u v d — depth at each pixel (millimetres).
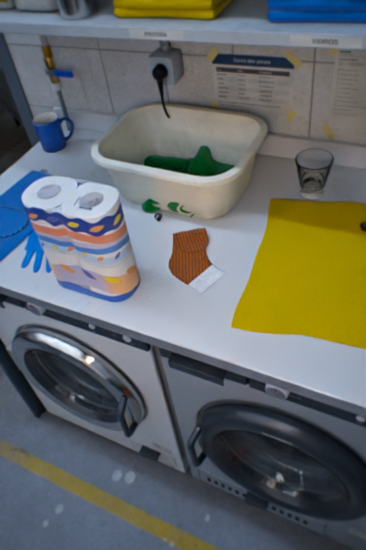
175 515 1536
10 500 1640
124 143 1271
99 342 1206
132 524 1534
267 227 1092
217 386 1085
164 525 1520
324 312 904
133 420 1352
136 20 889
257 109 1236
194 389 1147
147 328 937
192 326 926
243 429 1065
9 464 1731
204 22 834
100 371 1238
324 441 993
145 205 1184
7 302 1279
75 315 1009
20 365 1458
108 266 922
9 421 1855
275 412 1031
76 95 1486
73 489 1638
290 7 765
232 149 1253
